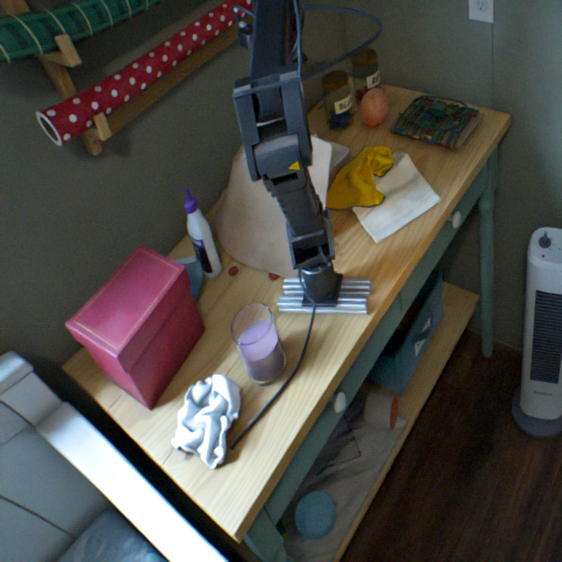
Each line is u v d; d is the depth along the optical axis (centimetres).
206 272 99.0
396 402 142.9
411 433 165.2
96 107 73.4
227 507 67.4
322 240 87.7
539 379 152.7
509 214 158.3
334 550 116.2
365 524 143.4
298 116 60.6
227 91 113.8
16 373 70.8
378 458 134.6
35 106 72.5
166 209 103.1
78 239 82.8
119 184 89.3
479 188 139.4
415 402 146.9
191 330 86.5
